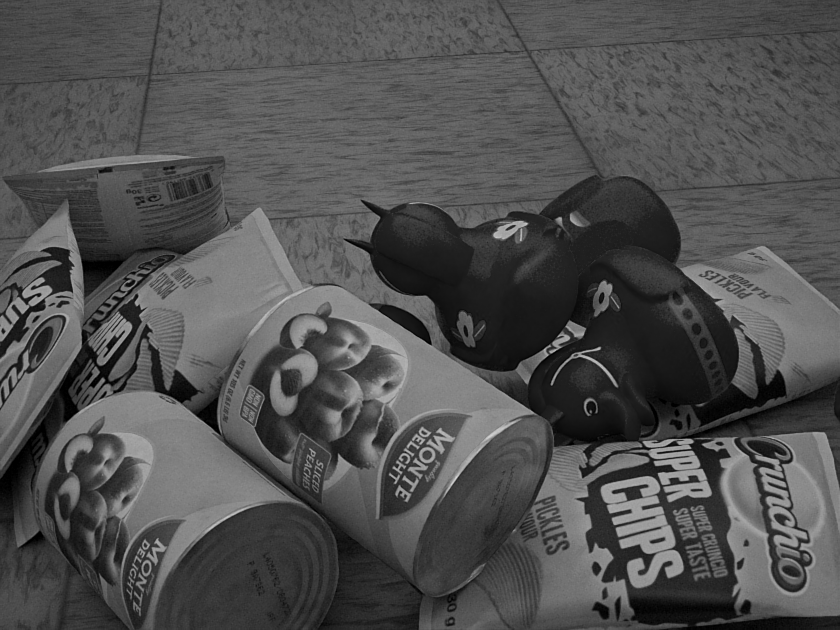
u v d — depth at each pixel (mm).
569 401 618
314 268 852
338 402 523
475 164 987
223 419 554
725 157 984
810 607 523
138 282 753
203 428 569
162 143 1041
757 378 675
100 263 868
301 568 537
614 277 632
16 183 723
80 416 572
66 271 665
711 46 1198
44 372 610
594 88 1116
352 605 580
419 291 632
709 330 611
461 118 1067
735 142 1007
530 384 639
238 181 974
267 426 538
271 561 525
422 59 1192
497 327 619
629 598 534
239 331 611
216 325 615
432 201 934
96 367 645
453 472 499
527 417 518
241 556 516
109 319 677
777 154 985
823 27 1234
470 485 512
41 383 610
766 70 1140
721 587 530
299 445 530
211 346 611
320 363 532
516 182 957
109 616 578
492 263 626
